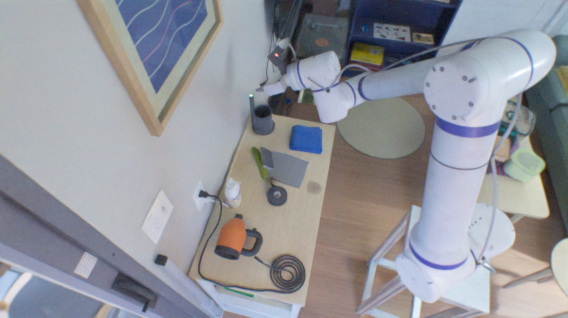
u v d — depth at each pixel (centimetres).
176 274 94.3
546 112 230.1
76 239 54.9
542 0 227.3
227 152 134.0
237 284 111.0
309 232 122.1
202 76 93.7
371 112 265.4
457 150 62.1
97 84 52.3
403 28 259.6
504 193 174.9
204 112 100.6
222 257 115.7
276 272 113.4
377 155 240.2
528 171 169.7
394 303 181.1
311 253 117.4
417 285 91.8
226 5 101.0
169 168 84.2
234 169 138.4
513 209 169.3
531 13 236.4
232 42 113.5
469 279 111.7
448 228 75.7
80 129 50.6
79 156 51.5
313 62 103.8
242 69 132.0
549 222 209.8
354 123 258.3
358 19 266.5
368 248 199.6
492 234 91.8
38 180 44.5
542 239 203.0
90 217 56.9
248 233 116.1
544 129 228.9
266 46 166.2
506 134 65.8
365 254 197.4
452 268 82.5
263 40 157.4
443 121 61.5
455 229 75.6
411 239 88.0
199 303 135.6
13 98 38.5
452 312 124.2
